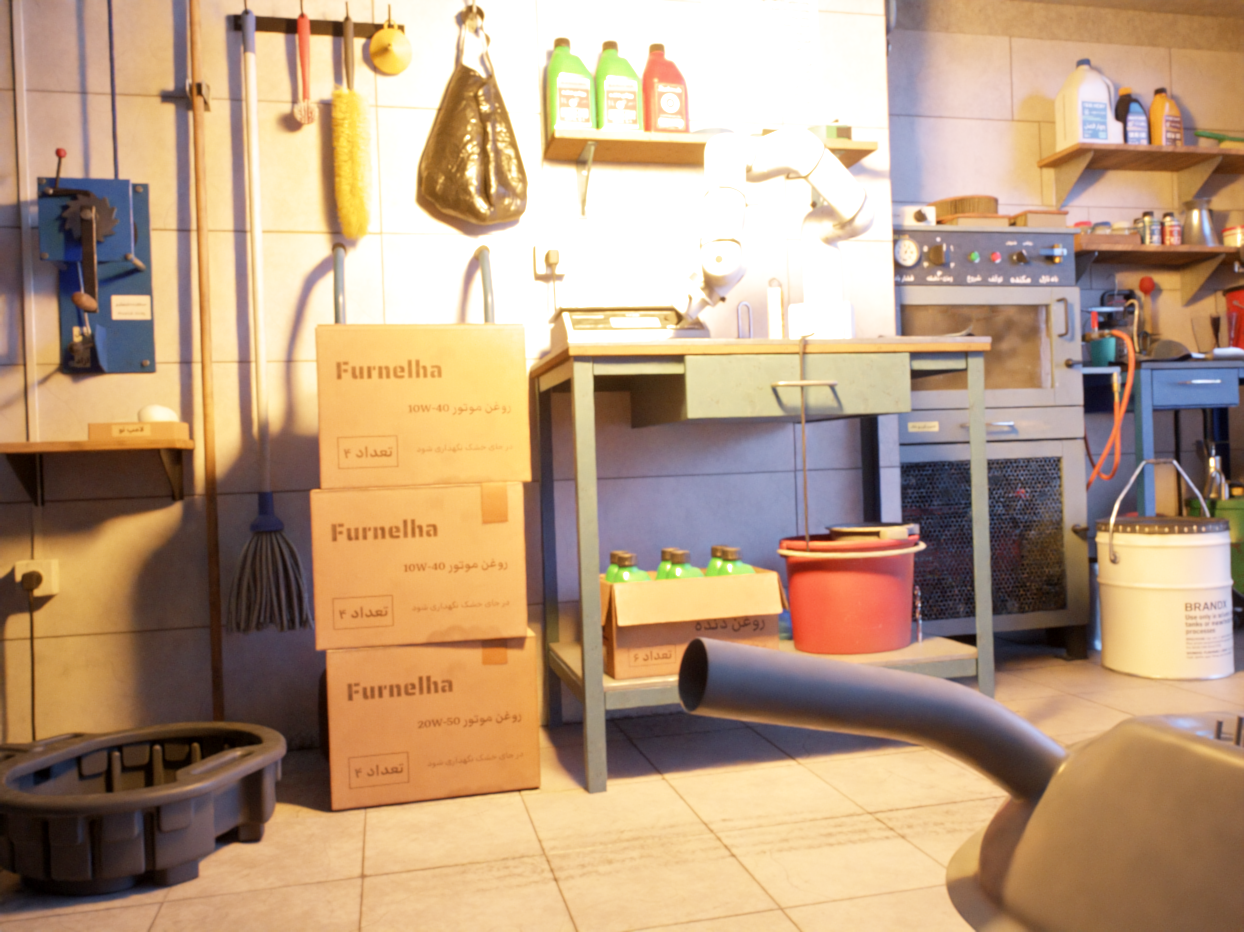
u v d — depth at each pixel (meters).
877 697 0.959
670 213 2.462
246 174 2.238
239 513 2.232
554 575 2.377
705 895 1.440
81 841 1.474
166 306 2.200
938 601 3.089
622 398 2.433
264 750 1.694
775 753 2.110
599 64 2.321
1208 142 3.654
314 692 2.268
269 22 2.245
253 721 2.238
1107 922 0.810
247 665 2.235
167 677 2.198
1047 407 2.872
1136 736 0.897
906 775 1.937
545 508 2.373
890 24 2.686
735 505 2.498
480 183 2.271
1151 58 3.599
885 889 1.439
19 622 2.131
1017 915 0.889
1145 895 0.797
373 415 1.857
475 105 2.277
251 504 2.238
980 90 3.442
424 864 1.588
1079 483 2.894
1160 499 3.603
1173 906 0.773
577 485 1.896
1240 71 3.687
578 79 2.289
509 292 2.371
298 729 2.260
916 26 3.388
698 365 1.931
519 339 1.918
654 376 2.194
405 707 1.865
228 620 2.161
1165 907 0.778
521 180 2.319
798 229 2.537
